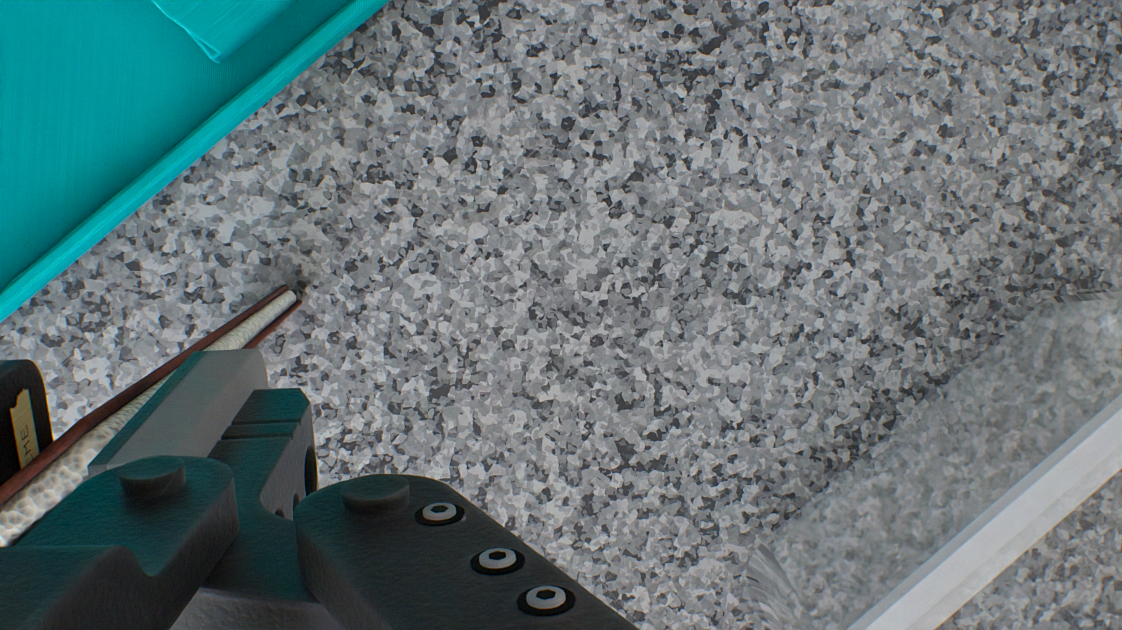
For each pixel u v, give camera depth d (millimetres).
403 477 93
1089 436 318
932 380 312
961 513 316
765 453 308
